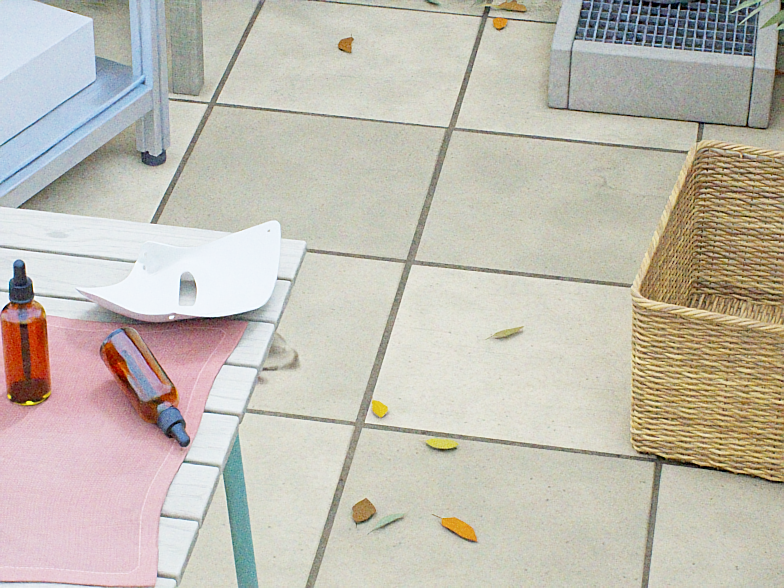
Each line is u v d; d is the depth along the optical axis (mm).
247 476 2992
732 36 3834
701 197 3283
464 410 3120
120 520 1736
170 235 2081
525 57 3982
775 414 2930
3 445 1813
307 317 3302
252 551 2191
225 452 1816
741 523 2927
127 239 2074
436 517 2928
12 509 1747
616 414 3117
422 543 2885
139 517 1738
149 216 3525
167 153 3686
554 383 3175
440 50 3997
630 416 3024
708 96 3764
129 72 3581
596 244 3480
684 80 3757
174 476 1788
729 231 3297
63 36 3451
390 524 2915
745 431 2961
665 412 3111
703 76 3747
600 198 3592
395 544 2883
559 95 3812
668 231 3104
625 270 3421
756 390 2923
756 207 3575
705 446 2994
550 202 3580
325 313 3311
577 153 3708
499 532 2905
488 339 3263
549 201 3582
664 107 3788
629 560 2863
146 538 1722
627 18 3870
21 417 1847
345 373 3188
